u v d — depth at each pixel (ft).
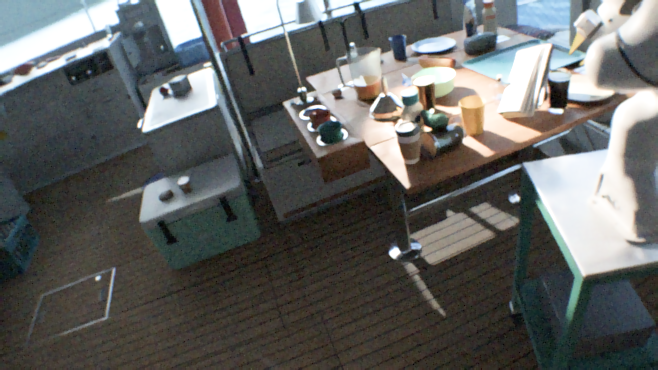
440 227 6.288
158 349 5.418
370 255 6.130
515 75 3.840
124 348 5.529
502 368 4.223
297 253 6.503
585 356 3.372
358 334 5.037
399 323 5.041
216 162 7.090
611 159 2.613
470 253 5.719
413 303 5.246
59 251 8.019
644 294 4.439
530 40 5.310
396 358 4.645
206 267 6.669
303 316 5.451
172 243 6.293
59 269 7.478
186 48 11.671
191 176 6.878
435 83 4.295
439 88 4.338
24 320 6.410
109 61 10.268
